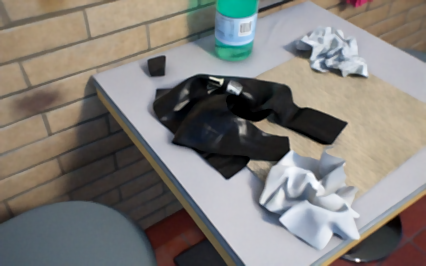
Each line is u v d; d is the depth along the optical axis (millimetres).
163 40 913
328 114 737
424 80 859
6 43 720
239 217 602
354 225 566
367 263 1399
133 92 808
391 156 696
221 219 599
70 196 1038
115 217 768
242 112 696
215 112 678
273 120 753
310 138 722
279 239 578
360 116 767
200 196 628
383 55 923
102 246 720
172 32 915
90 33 800
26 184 930
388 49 942
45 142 891
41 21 734
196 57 903
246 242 573
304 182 602
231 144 677
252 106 768
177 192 679
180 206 1368
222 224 593
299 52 927
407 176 670
